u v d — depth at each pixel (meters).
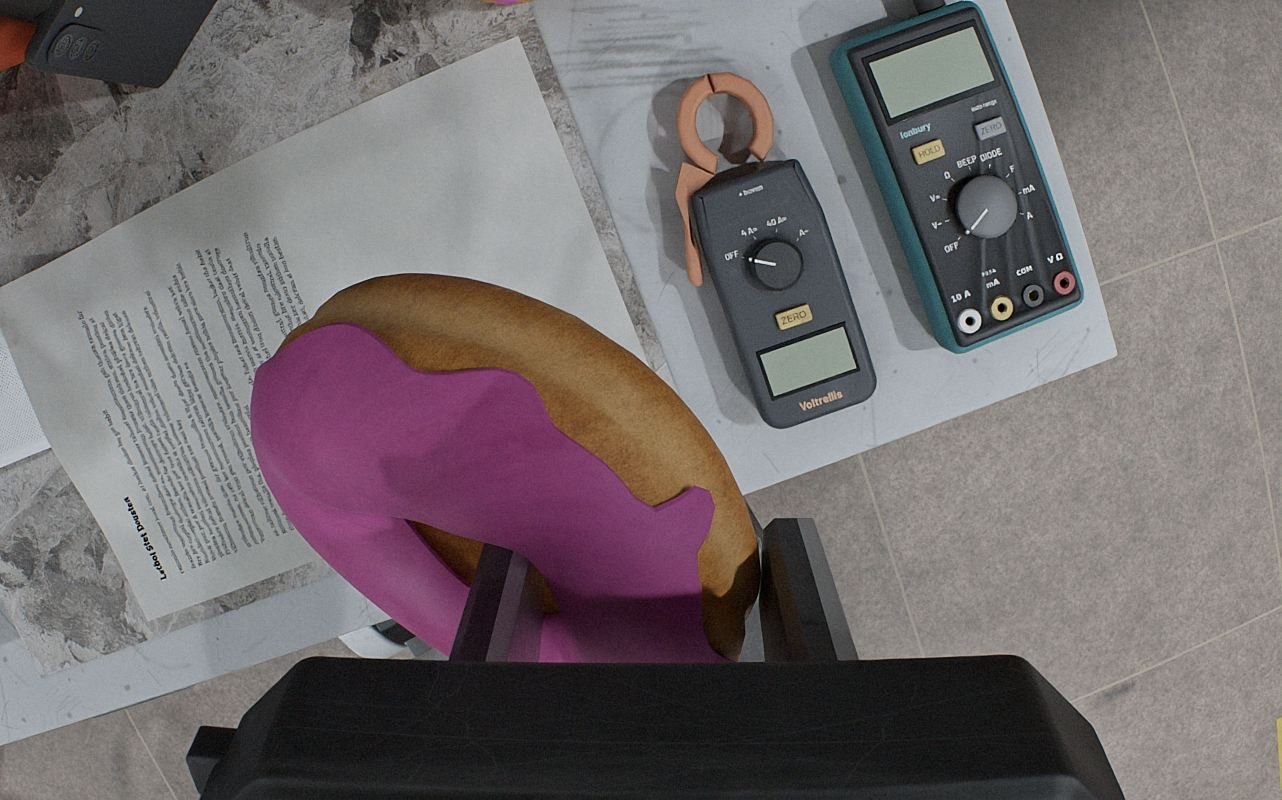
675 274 0.575
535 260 0.571
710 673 0.125
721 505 0.169
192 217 0.565
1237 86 1.297
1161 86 1.301
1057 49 1.294
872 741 0.114
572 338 0.159
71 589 0.618
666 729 0.116
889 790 0.108
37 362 0.559
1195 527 1.444
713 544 0.164
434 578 0.203
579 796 0.108
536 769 0.111
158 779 1.548
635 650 0.165
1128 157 1.325
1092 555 1.453
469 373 0.150
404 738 0.114
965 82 0.510
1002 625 1.477
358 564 0.203
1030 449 1.418
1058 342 0.582
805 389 0.556
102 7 0.426
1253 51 1.284
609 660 0.171
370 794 0.107
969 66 0.509
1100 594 1.467
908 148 0.520
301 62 0.546
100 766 1.546
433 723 0.117
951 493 1.433
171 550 0.610
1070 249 0.538
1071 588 1.465
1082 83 1.304
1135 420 1.408
